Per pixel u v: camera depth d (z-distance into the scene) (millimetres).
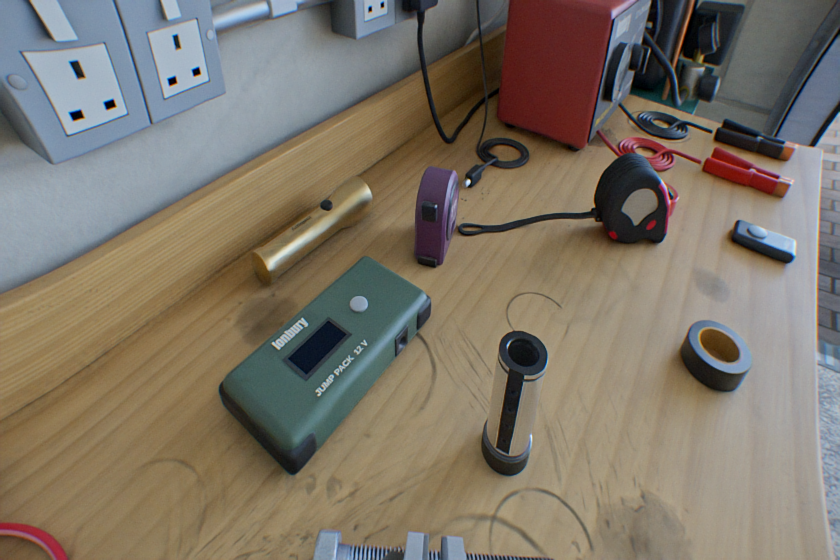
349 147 568
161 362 383
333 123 539
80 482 310
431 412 356
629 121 744
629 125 733
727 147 692
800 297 460
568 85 618
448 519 301
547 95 642
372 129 595
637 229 500
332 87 557
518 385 277
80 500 302
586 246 509
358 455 330
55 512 297
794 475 328
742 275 482
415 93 650
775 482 324
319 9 503
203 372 377
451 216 471
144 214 411
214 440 335
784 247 497
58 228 355
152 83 342
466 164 632
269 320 420
